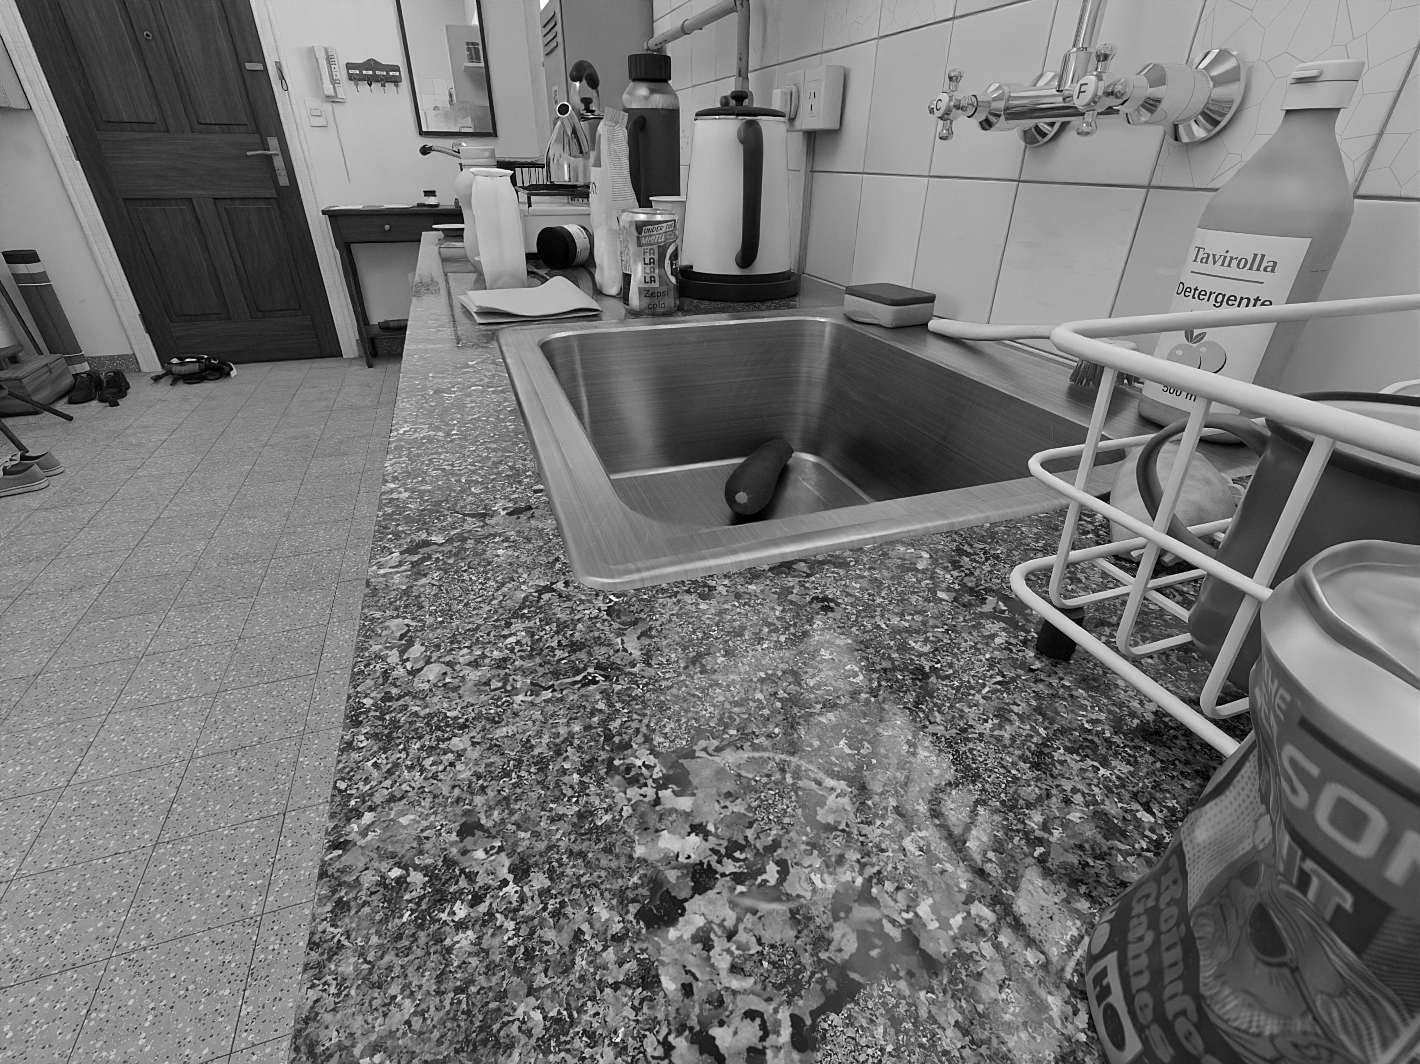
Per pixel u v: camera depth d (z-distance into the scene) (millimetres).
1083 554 281
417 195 3657
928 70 765
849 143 932
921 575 310
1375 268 421
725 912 171
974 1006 152
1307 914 98
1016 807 199
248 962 990
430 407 507
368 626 272
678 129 1061
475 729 224
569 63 1595
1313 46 433
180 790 1255
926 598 293
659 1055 143
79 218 3231
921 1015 150
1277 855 106
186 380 3420
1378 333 425
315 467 2546
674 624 275
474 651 259
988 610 286
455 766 210
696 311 832
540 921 168
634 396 774
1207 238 427
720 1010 151
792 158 1088
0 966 982
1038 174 647
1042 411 524
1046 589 301
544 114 3349
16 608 1746
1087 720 230
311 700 1464
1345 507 173
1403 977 87
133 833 1175
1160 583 264
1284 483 189
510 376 572
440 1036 146
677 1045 145
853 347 764
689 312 826
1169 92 459
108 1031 911
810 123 945
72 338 3373
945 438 632
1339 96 367
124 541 2050
